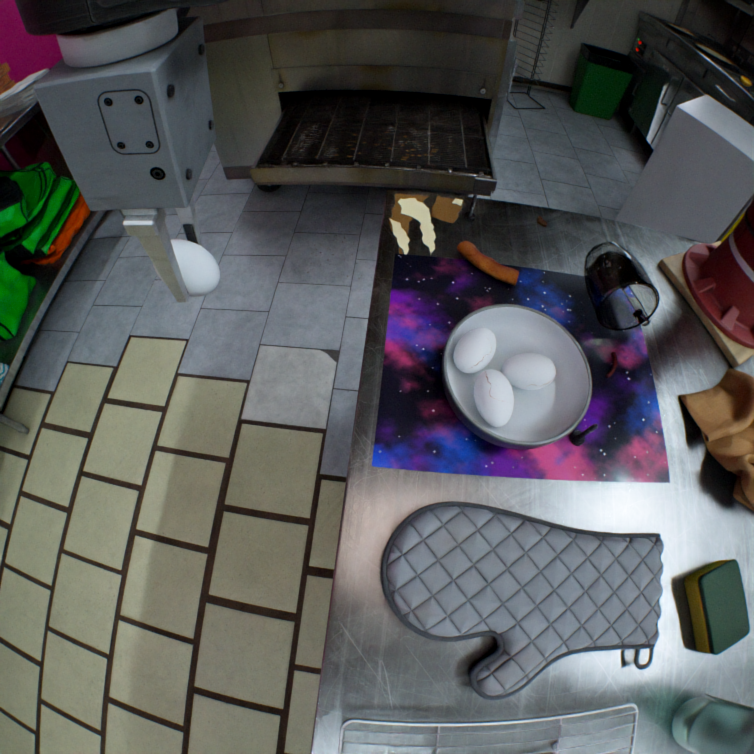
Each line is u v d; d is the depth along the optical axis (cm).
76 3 7.6
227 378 145.5
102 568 113.2
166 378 146.3
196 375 146.6
